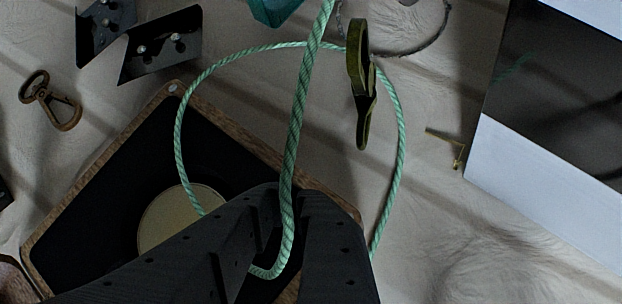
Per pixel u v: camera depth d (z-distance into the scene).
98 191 0.213
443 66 0.229
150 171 0.212
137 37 0.281
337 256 0.089
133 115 0.258
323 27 0.114
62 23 0.309
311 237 0.095
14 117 0.280
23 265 0.211
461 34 0.234
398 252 0.196
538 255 0.183
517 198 0.182
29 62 0.299
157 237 0.207
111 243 0.200
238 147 0.207
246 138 0.210
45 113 0.275
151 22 0.275
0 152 0.270
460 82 0.223
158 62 0.251
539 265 0.181
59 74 0.287
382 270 0.195
